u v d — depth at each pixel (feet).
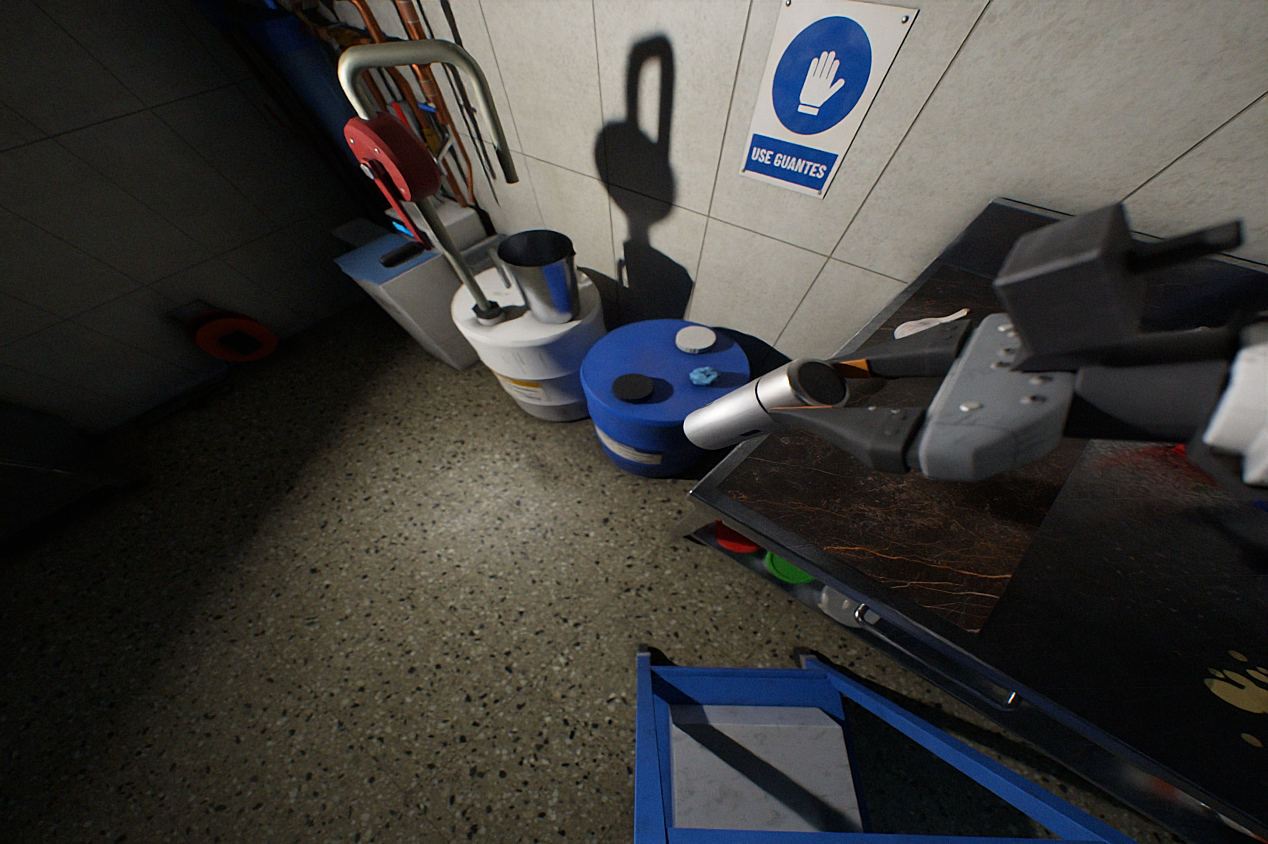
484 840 2.804
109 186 3.462
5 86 2.822
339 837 2.834
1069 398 0.442
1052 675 0.952
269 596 3.685
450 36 2.259
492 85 2.385
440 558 3.817
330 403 4.799
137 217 3.705
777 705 2.593
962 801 2.834
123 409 4.715
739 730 2.281
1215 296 1.337
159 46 3.139
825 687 2.635
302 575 3.774
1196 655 0.964
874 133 1.537
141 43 3.074
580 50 1.908
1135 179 1.259
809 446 1.278
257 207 4.254
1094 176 1.304
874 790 2.878
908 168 1.571
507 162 1.865
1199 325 1.424
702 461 4.258
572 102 2.174
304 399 4.842
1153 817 2.206
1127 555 1.085
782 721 2.344
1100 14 1.050
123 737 3.171
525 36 2.005
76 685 3.365
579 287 3.140
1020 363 0.472
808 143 1.689
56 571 3.862
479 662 3.363
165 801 2.963
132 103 3.240
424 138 2.939
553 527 3.939
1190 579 1.050
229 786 2.996
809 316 2.516
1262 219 1.185
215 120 3.613
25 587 3.793
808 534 1.135
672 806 2.311
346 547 3.898
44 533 4.064
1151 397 0.407
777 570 2.704
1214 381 0.377
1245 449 0.384
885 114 1.470
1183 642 0.978
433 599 3.630
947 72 1.295
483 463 4.324
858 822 2.072
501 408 4.688
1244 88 1.023
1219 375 0.375
